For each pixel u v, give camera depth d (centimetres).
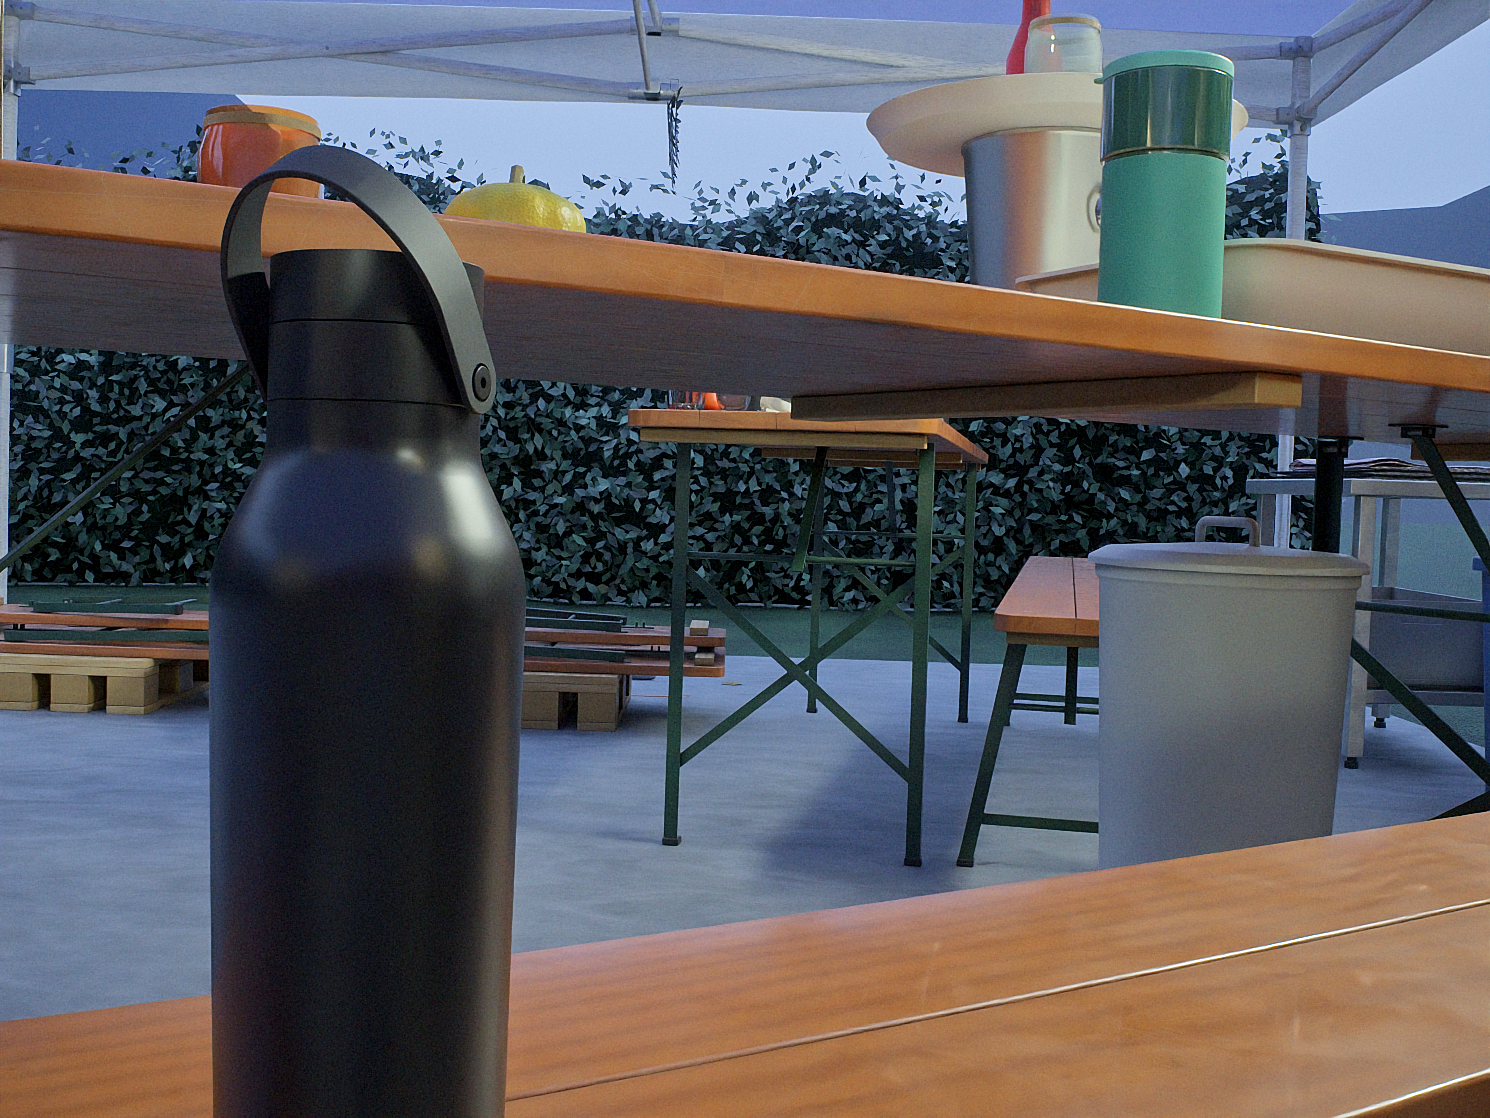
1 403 445.9
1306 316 109.1
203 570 812.9
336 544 30.8
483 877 32.8
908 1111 42.7
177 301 77.6
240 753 31.4
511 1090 43.2
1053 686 497.6
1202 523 176.6
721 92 442.7
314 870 30.9
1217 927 62.1
